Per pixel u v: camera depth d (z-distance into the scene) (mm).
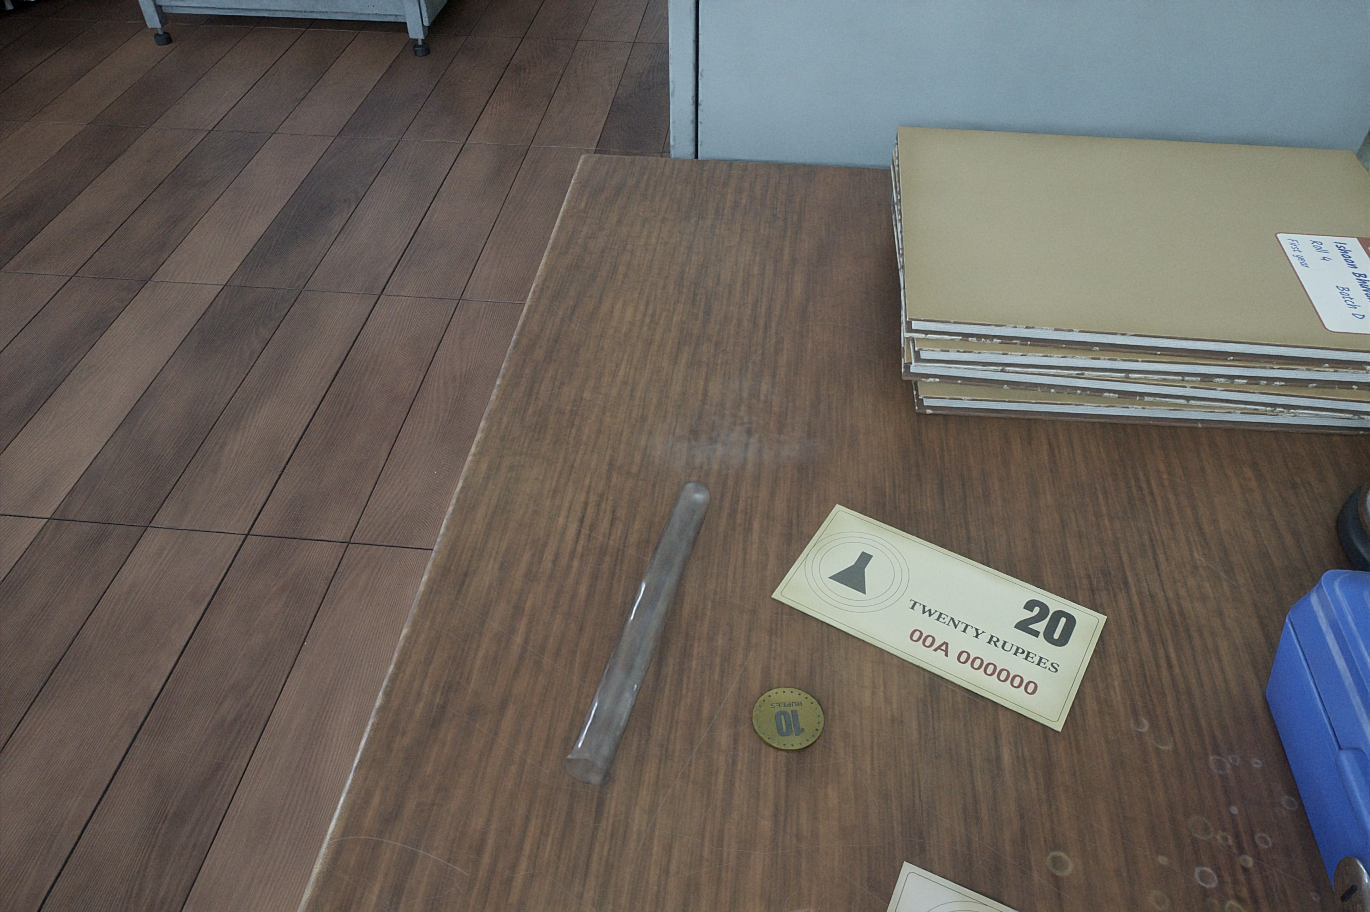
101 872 1131
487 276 1963
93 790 1201
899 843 360
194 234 2073
